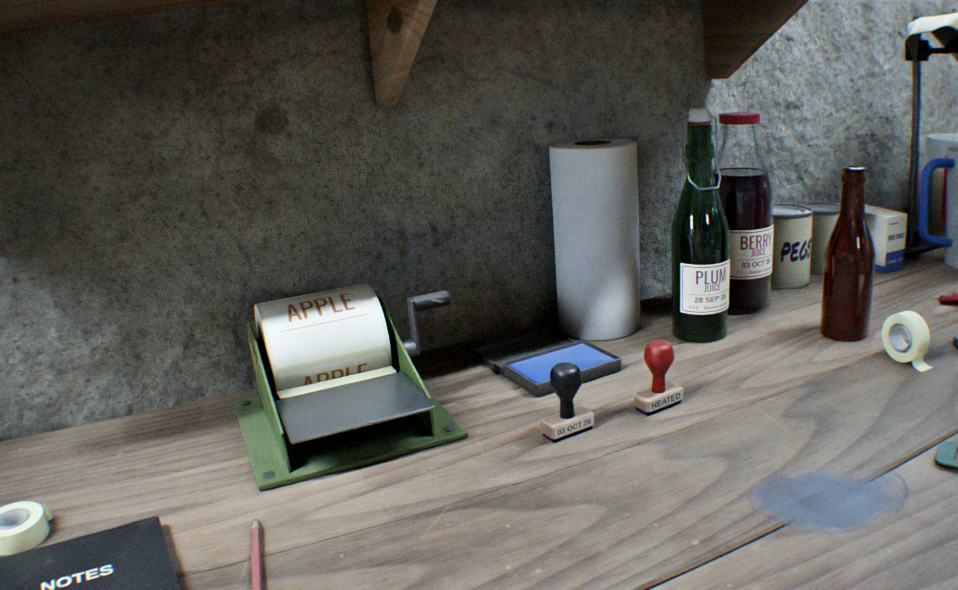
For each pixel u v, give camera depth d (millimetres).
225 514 572
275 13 744
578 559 493
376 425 700
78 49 670
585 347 830
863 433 610
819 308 922
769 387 720
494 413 721
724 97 1011
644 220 1002
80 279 724
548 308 971
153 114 718
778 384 724
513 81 874
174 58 713
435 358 869
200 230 766
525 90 884
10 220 680
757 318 908
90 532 547
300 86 774
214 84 736
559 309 912
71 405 748
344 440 674
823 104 1098
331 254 834
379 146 827
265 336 679
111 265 735
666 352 675
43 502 591
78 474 640
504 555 504
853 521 491
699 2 957
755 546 483
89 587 461
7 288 693
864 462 565
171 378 789
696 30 966
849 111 1128
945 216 1106
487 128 875
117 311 748
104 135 702
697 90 989
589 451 635
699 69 982
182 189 748
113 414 770
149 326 766
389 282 871
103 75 687
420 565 499
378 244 854
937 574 421
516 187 910
